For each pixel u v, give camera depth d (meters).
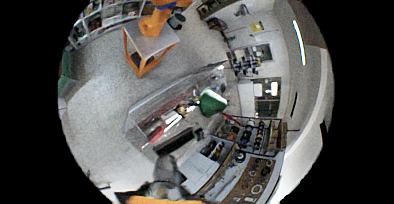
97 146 0.341
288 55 1.566
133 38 0.366
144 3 0.500
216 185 0.913
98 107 0.537
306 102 0.639
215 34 2.661
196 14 1.981
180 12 1.193
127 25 0.307
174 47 1.467
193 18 1.872
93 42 0.343
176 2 0.225
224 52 3.006
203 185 0.732
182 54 1.601
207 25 2.348
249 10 1.504
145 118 0.704
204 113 0.581
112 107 0.716
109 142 0.553
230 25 2.741
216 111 0.547
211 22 2.277
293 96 1.589
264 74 2.861
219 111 0.531
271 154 0.934
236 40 3.009
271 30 1.630
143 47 0.428
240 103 4.017
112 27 0.506
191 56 1.771
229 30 2.927
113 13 0.315
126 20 0.623
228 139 1.810
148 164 0.917
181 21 1.083
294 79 1.435
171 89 0.935
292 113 1.502
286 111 2.317
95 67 0.488
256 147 1.113
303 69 0.716
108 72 0.674
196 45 1.899
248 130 1.728
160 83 1.281
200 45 2.004
